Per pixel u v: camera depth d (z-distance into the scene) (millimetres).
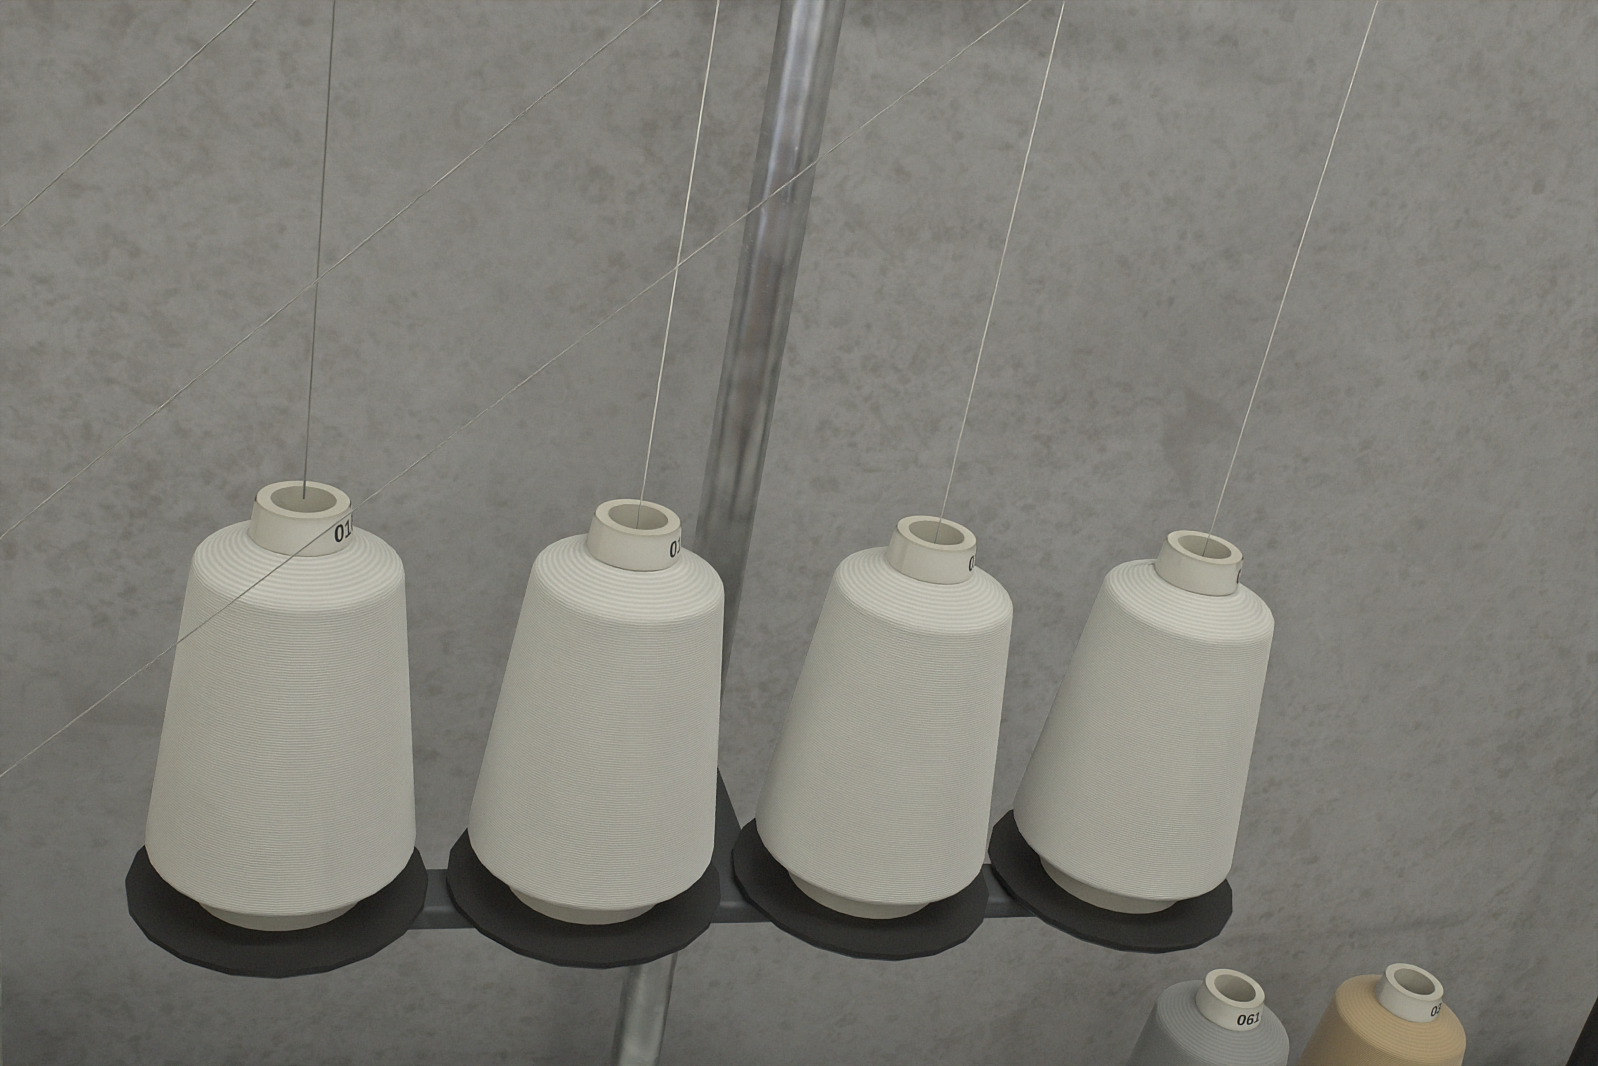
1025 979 740
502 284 549
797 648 637
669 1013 697
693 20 529
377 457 564
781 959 700
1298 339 635
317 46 505
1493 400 670
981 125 568
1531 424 680
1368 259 628
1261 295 623
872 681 480
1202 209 602
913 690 478
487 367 560
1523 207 636
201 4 492
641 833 469
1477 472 684
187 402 540
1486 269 643
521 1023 680
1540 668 739
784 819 505
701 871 493
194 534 559
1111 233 597
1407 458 672
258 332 536
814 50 478
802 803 499
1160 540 658
